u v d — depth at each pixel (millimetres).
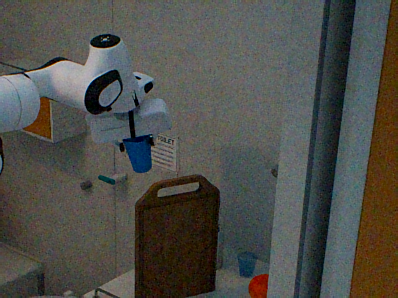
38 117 2584
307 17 1401
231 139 2334
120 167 2646
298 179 1532
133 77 2028
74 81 1937
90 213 2816
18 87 1750
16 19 2692
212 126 2358
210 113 2346
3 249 3156
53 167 2847
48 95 1989
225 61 2249
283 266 1629
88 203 2804
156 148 2518
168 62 2371
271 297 1677
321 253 1674
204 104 2347
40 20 2626
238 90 2258
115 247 2803
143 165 2217
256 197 2354
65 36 2584
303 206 1548
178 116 2422
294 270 1616
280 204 1578
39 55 2687
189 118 2399
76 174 2787
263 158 2290
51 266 3057
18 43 2727
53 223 2958
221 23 2213
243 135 2303
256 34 2159
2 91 1718
